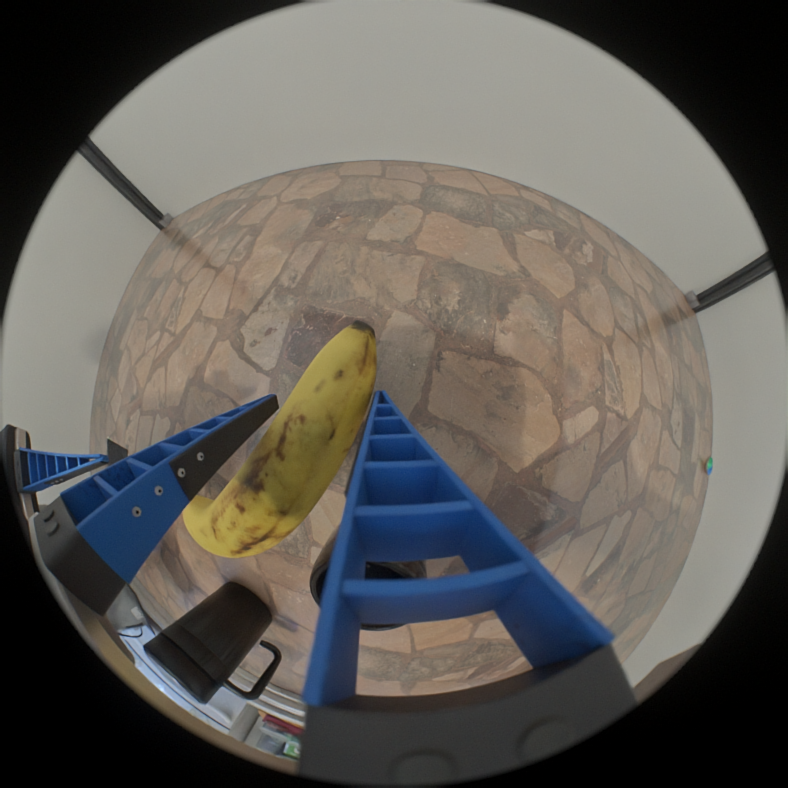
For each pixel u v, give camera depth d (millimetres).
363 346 96
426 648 139
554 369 192
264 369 205
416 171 261
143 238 279
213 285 235
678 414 166
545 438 181
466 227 228
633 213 162
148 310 248
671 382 177
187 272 251
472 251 220
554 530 162
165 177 170
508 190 248
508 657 122
